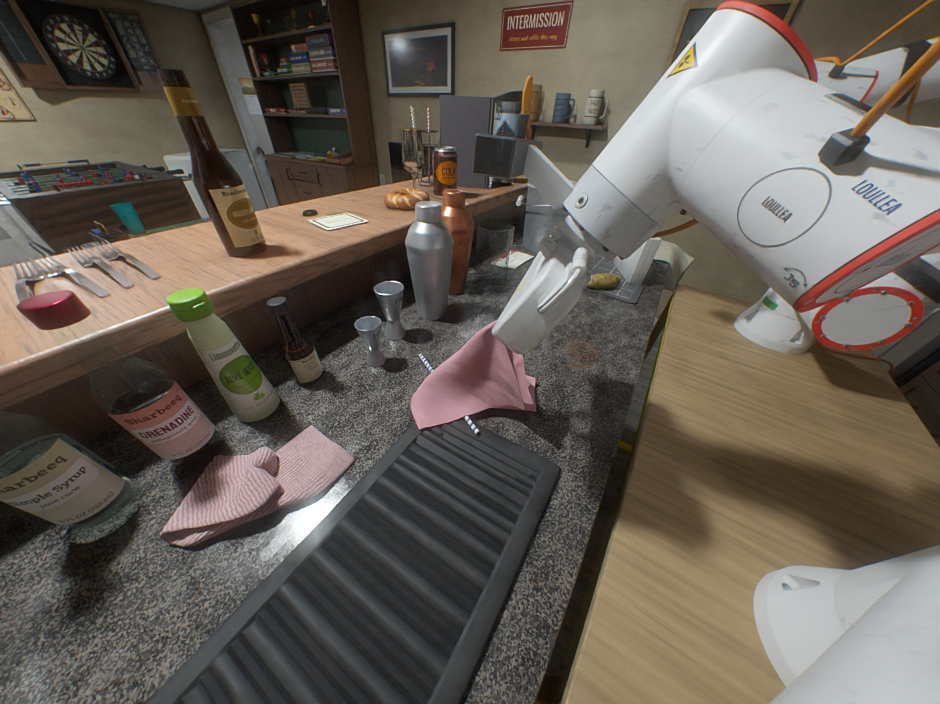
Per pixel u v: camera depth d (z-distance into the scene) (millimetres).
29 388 273
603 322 638
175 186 1823
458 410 418
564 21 1631
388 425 412
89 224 1587
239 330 487
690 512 354
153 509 311
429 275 539
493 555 286
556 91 1834
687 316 721
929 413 1006
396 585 264
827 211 127
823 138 129
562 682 259
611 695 235
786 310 593
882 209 114
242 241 448
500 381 399
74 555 273
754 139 147
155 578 264
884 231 114
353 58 2312
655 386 525
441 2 1894
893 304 413
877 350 1257
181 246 494
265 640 233
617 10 1498
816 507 361
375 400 446
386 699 209
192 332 315
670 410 482
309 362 439
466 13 1856
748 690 237
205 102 3429
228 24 3311
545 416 434
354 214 666
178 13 2973
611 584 296
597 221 224
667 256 963
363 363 509
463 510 318
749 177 150
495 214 1057
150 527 297
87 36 2562
